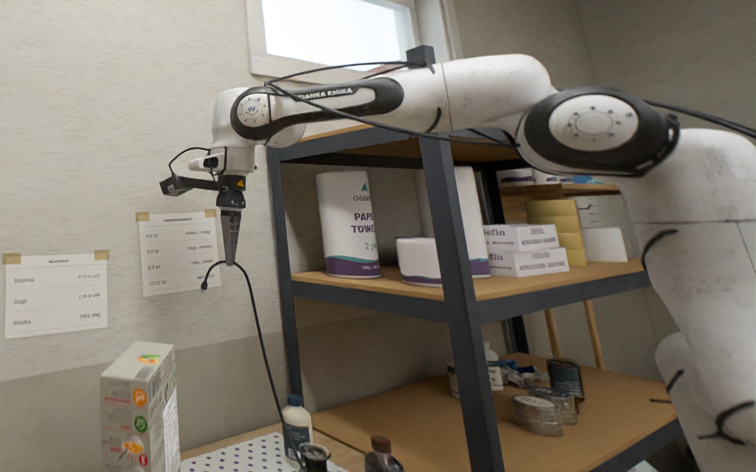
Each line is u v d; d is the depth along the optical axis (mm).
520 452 935
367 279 1049
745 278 442
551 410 1002
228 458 935
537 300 904
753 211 446
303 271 1245
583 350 1849
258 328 792
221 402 1059
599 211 2145
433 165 850
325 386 1208
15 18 998
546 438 989
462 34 1861
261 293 1167
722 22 2021
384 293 929
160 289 1038
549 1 2315
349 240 1075
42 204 952
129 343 984
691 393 481
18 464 845
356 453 947
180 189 931
